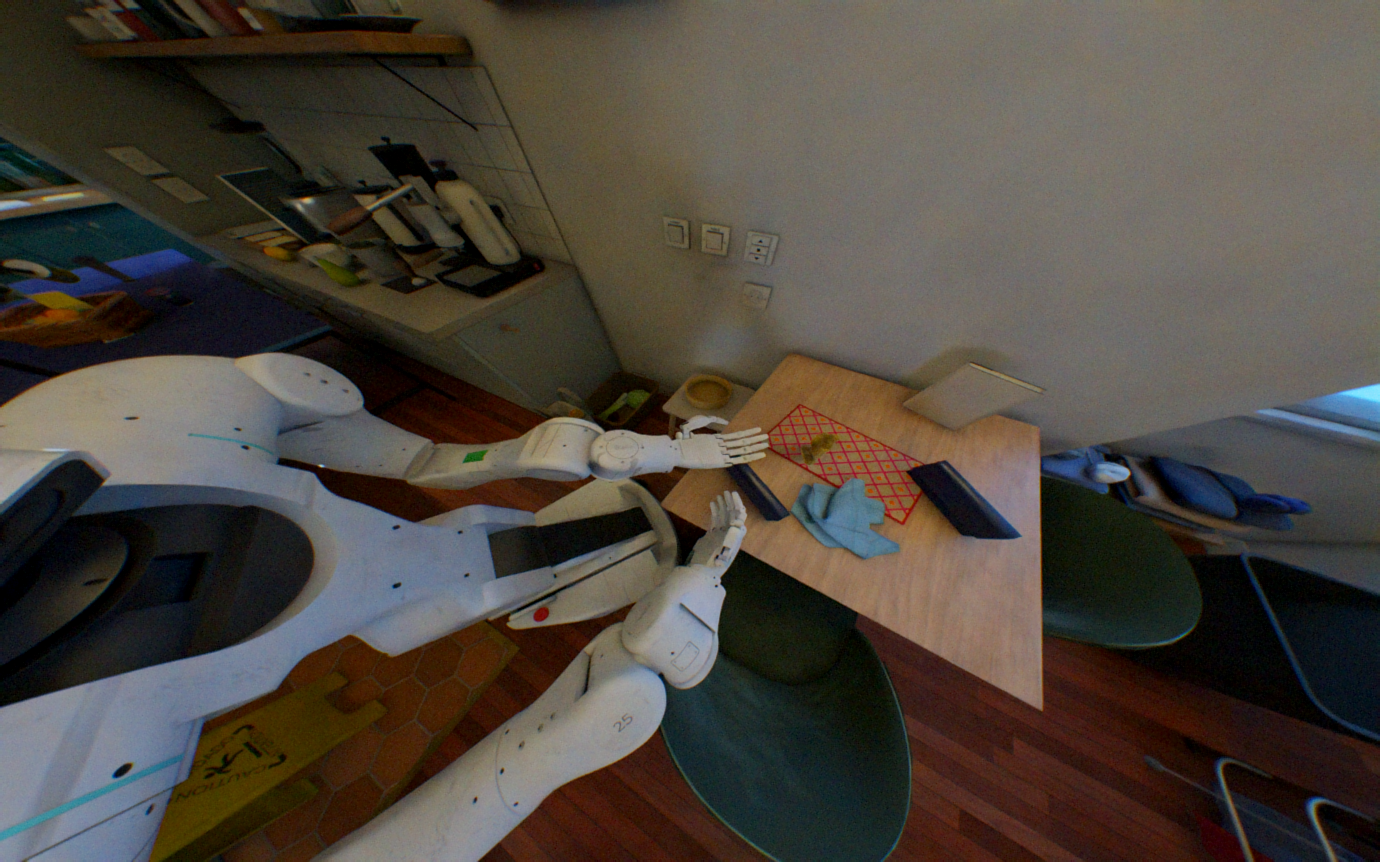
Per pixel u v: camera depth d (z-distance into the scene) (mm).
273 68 821
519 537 504
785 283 722
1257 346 456
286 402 247
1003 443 700
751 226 634
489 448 394
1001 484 631
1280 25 265
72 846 95
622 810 763
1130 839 735
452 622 323
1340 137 296
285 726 753
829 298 706
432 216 718
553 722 244
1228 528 772
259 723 741
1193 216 376
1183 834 740
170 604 149
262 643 158
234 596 163
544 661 953
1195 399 557
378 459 359
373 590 229
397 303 853
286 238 1099
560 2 456
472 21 527
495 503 1297
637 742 244
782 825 356
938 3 325
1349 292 375
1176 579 517
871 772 424
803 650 647
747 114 476
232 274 1903
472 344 873
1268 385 492
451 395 1658
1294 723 865
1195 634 795
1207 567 841
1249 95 297
